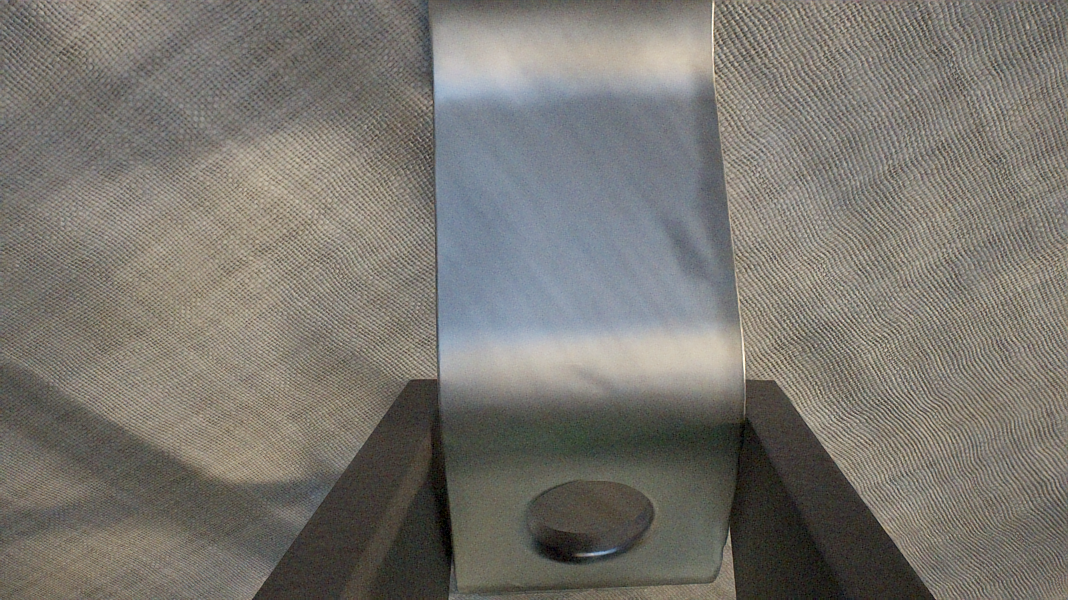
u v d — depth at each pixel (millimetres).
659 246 90
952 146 110
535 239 90
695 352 87
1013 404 137
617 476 90
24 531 148
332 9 97
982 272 122
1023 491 150
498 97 94
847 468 145
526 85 94
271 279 118
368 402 133
